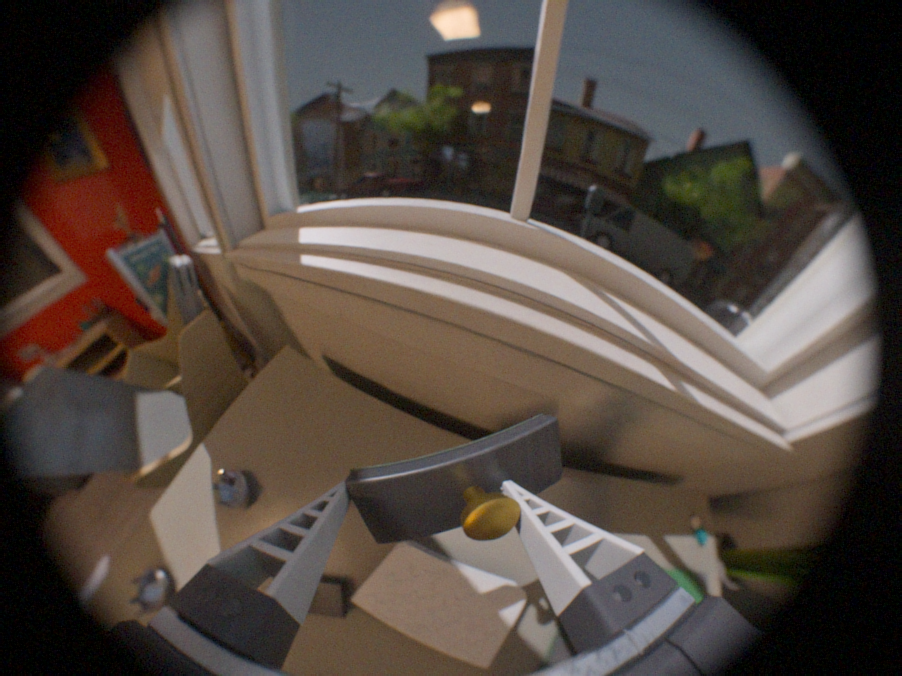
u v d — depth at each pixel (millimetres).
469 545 150
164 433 190
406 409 424
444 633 58
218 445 178
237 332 1357
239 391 328
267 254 237
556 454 87
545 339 138
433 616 73
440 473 76
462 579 106
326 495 61
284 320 423
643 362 118
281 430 229
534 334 140
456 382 276
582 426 228
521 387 209
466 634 57
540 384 192
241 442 196
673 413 120
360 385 448
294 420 245
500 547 146
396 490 72
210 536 81
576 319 143
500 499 55
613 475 299
